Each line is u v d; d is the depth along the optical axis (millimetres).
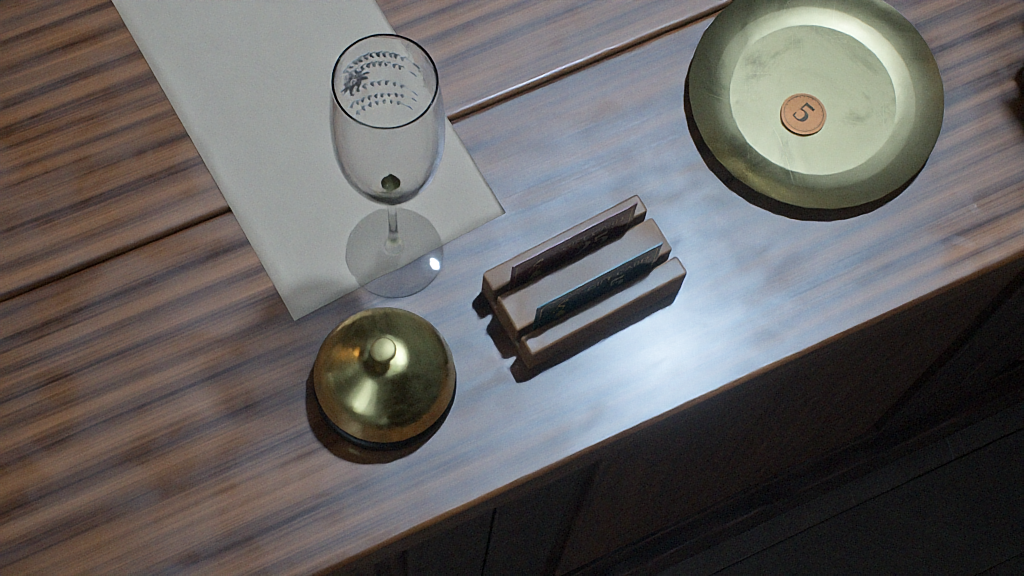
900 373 1513
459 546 1281
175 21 1083
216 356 1008
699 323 1031
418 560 1256
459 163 1060
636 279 1007
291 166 1053
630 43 1097
